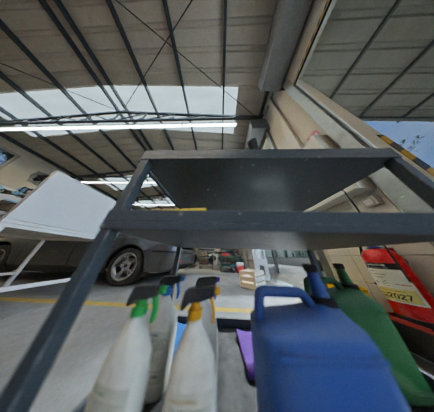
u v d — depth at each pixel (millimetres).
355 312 323
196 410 155
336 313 215
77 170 4844
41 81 2556
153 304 229
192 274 2961
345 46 1631
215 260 6449
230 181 460
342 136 882
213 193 550
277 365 166
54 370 450
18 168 3634
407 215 234
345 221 231
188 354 183
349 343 175
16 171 3599
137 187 319
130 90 2748
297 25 1306
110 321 789
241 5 1604
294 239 309
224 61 2020
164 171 416
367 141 777
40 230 1002
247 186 489
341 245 402
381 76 1835
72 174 4879
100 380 173
